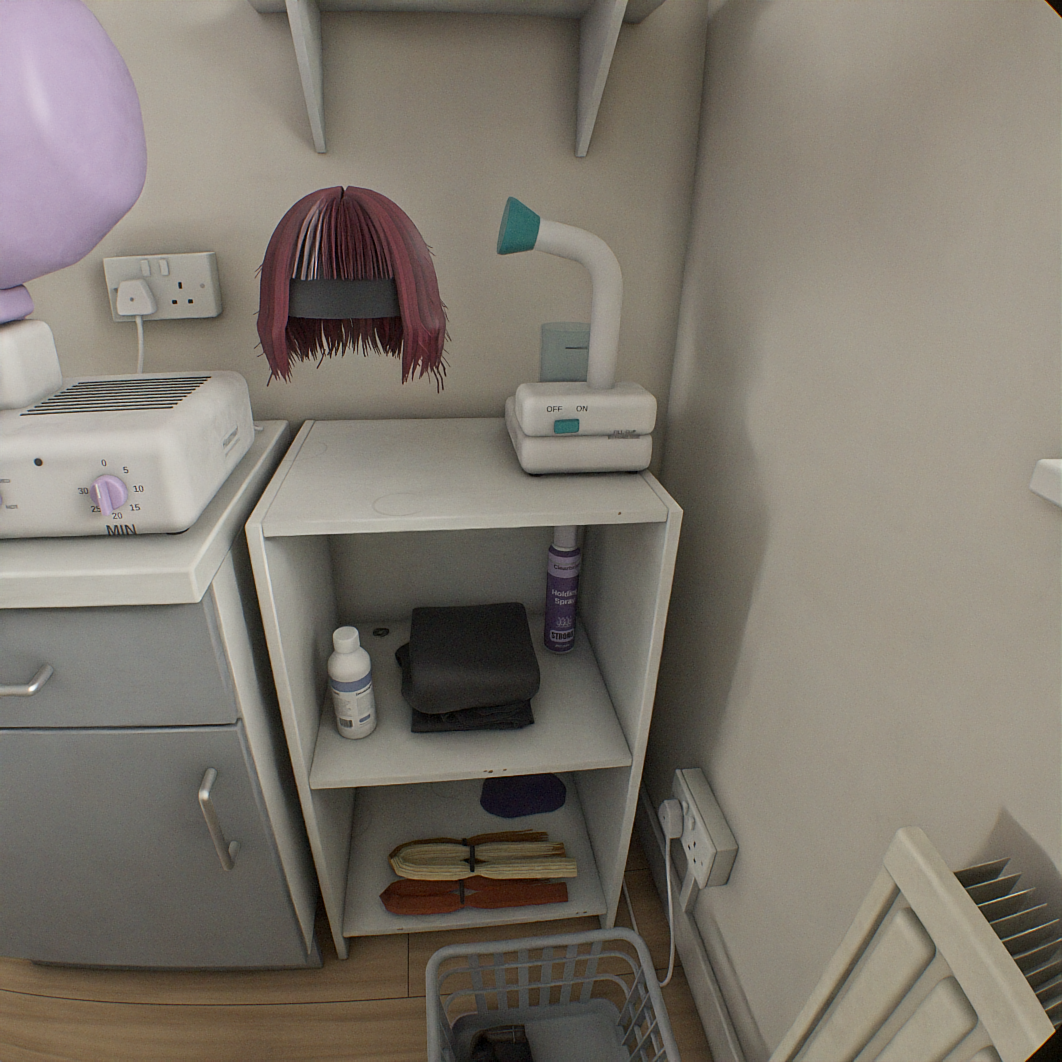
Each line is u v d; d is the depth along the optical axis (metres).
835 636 0.607
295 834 0.877
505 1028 0.841
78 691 0.624
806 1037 0.484
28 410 0.609
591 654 1.048
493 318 0.941
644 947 0.829
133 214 0.817
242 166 0.811
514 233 0.652
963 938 0.313
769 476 0.724
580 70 0.799
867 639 0.558
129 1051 0.815
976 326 0.419
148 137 0.778
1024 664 0.388
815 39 0.566
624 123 0.843
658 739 1.136
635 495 0.718
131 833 0.722
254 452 0.823
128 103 0.563
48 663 0.605
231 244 0.852
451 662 0.839
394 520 0.653
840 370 0.583
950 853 0.448
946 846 0.453
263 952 0.855
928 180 0.449
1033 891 0.366
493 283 0.919
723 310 0.821
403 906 0.977
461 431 0.916
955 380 0.443
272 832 0.771
